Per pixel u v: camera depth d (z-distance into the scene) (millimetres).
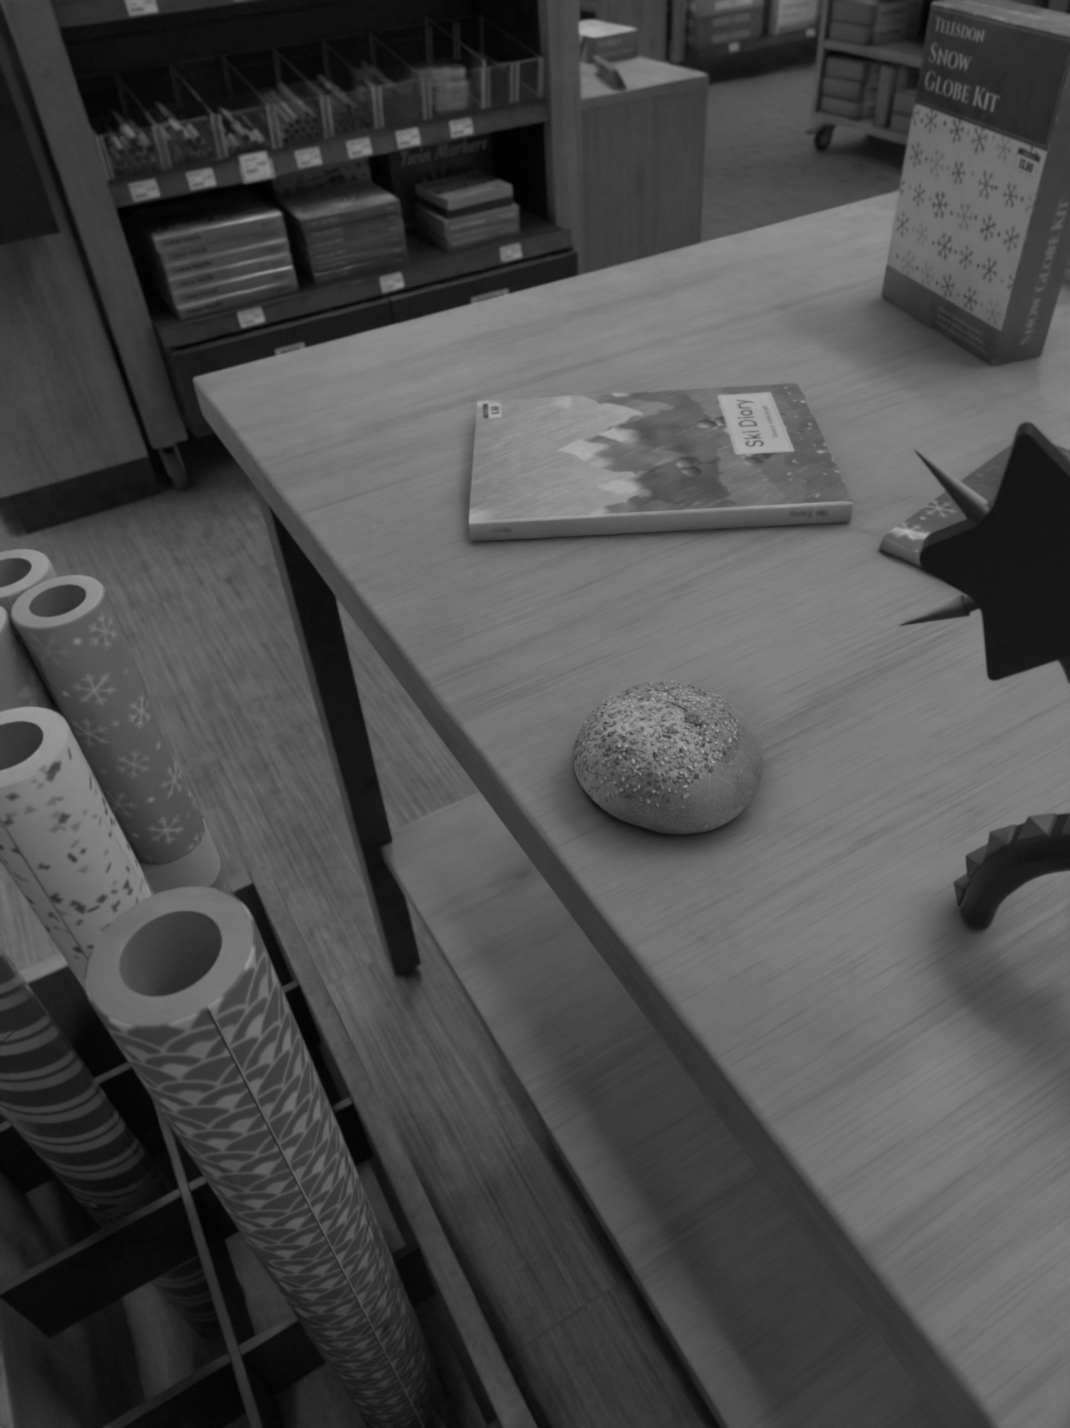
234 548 1949
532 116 2045
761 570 530
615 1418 887
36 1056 556
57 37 1587
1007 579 278
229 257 1877
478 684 475
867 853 390
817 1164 305
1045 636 283
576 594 523
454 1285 588
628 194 2288
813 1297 733
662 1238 768
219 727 1575
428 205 2117
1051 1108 313
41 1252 713
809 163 3617
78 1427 641
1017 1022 335
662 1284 744
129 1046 281
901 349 718
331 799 1450
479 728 452
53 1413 611
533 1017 910
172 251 1823
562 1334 937
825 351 722
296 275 2040
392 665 523
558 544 558
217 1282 599
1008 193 637
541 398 663
